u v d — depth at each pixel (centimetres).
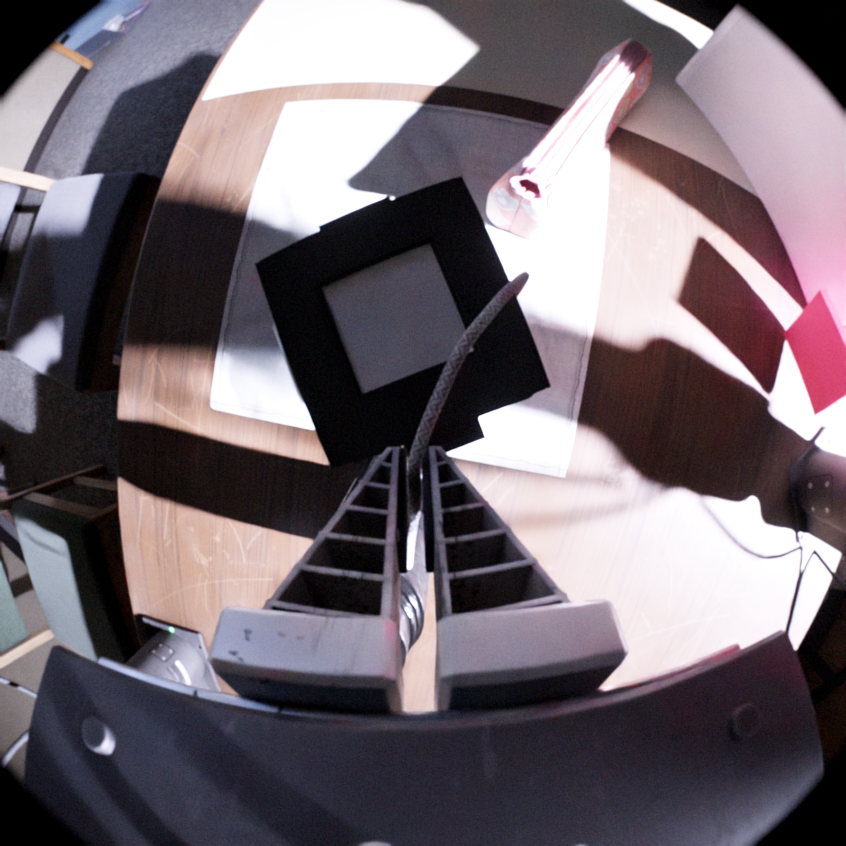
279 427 28.0
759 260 22.9
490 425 26.8
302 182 25.1
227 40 85.8
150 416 28.8
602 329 25.3
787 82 8.2
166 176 25.6
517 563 6.8
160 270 26.9
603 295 24.9
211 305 27.0
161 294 27.2
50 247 54.2
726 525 26.5
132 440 29.3
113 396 109.4
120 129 94.0
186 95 91.1
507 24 21.1
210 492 29.2
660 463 26.3
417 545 20.0
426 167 24.4
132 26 80.2
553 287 25.1
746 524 26.3
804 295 22.6
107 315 62.0
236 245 26.2
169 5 78.0
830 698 72.8
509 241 24.8
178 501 29.6
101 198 52.0
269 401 27.7
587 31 20.4
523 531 27.8
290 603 6.0
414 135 24.0
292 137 24.5
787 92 9.1
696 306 24.3
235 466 28.7
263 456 28.4
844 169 9.0
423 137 24.0
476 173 24.2
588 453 26.6
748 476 25.7
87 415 111.5
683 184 22.7
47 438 115.4
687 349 24.9
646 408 25.8
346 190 25.0
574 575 28.0
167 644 29.6
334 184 25.0
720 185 22.2
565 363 25.8
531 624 5.2
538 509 27.4
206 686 32.2
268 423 28.0
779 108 11.5
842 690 66.3
